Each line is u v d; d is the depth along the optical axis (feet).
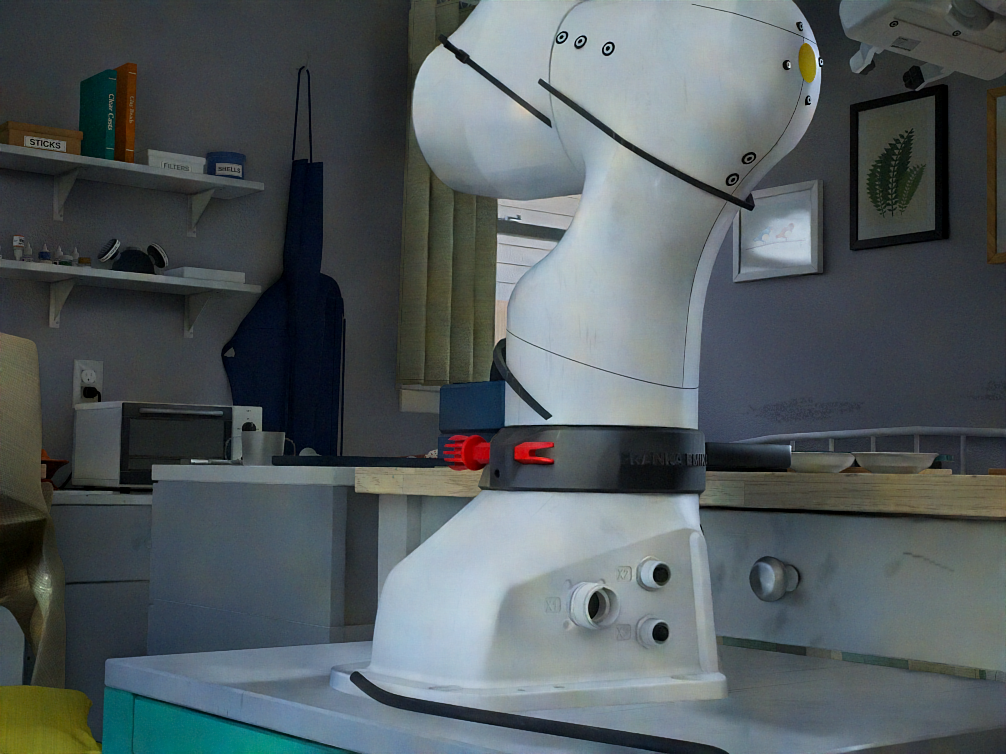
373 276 13.616
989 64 4.964
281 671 2.875
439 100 2.964
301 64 13.244
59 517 10.197
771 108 2.633
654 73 2.656
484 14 2.934
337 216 13.408
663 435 2.725
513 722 2.245
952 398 12.911
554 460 2.691
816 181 14.094
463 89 2.913
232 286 12.047
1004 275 12.585
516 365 2.815
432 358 13.334
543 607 2.551
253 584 5.779
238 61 12.866
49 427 11.733
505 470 2.712
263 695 2.568
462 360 13.427
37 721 4.793
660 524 2.695
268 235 12.976
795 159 14.409
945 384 12.973
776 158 2.733
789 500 3.747
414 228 13.230
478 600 2.518
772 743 2.186
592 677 2.589
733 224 14.874
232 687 2.654
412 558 2.701
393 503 5.192
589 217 2.716
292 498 5.591
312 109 13.294
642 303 2.727
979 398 12.706
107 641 10.369
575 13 2.823
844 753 2.158
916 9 4.638
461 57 2.918
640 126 2.671
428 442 13.913
